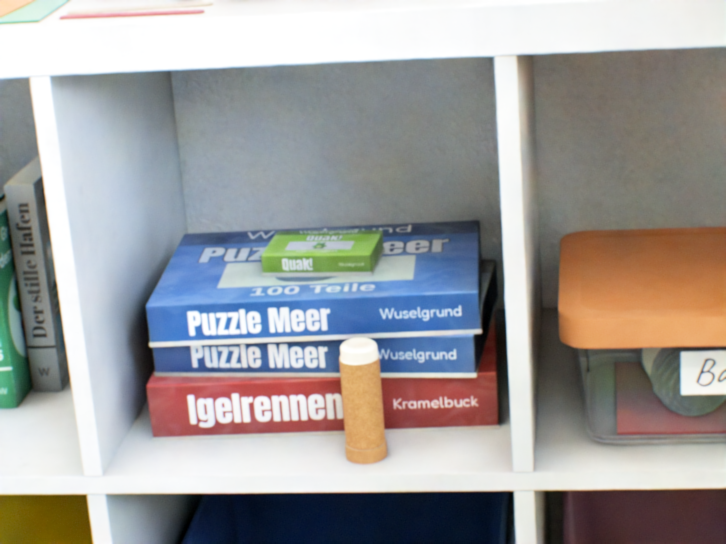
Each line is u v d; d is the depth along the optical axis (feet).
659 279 4.523
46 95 4.170
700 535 5.563
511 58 3.998
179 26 4.063
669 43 3.934
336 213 5.522
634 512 5.565
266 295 4.553
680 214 5.383
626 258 4.702
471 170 5.418
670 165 5.333
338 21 4.012
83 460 4.502
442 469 4.408
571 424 4.614
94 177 4.509
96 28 4.090
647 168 5.345
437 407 4.610
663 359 4.519
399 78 5.345
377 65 5.340
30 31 4.113
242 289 4.613
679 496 5.532
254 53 4.063
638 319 4.262
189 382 4.646
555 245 5.468
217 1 4.259
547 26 3.956
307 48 4.043
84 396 4.438
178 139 5.503
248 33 4.049
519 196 4.110
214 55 4.077
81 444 4.487
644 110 5.284
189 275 4.757
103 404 4.536
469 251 4.782
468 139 5.385
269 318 4.538
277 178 5.507
